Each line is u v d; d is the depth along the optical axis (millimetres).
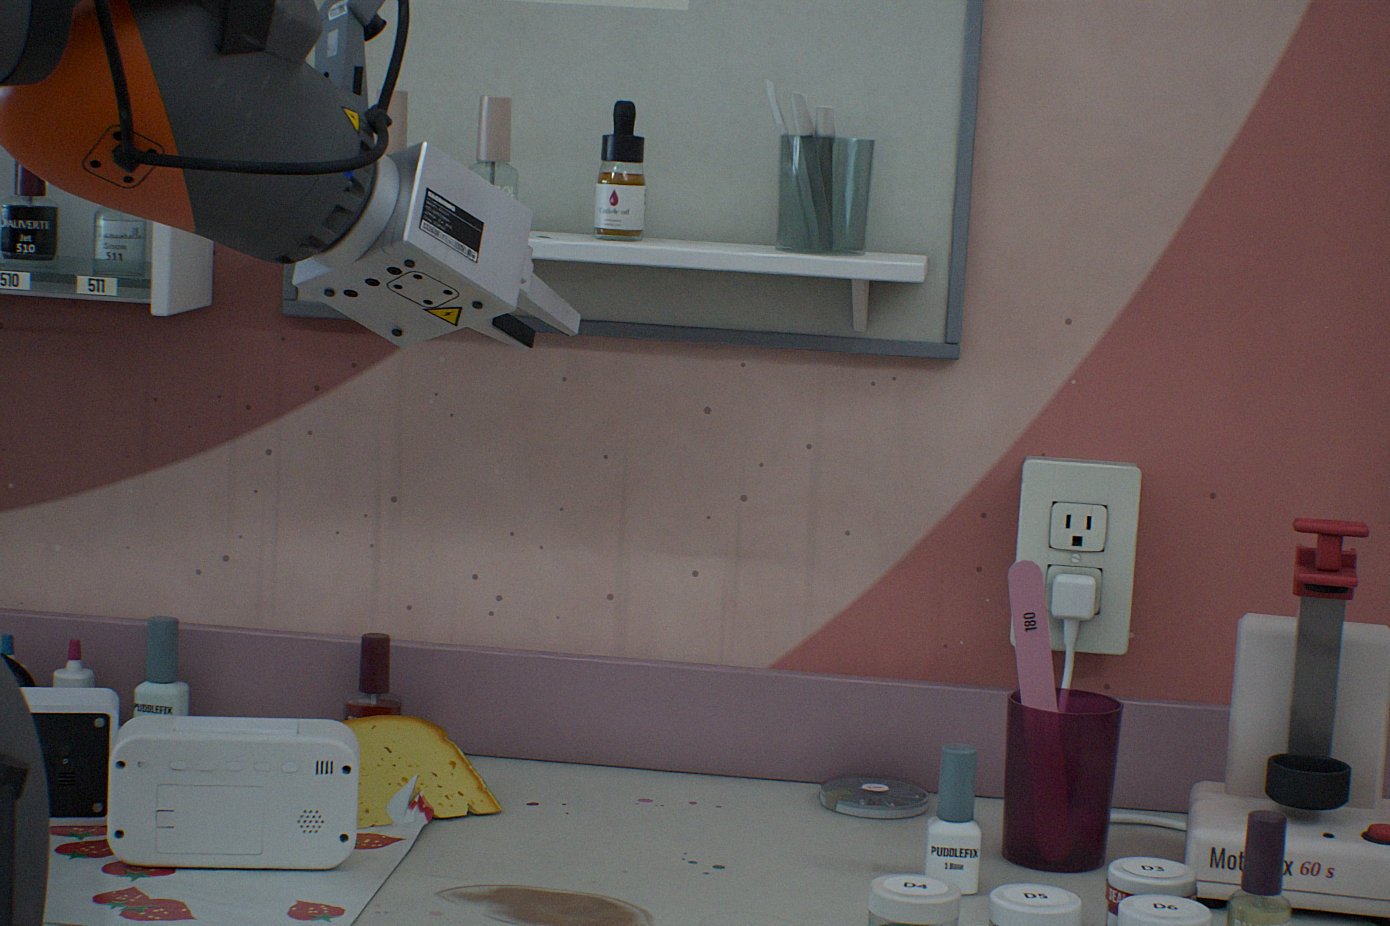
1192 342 1635
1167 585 1657
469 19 1644
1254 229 1622
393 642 1694
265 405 1705
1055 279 1639
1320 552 1451
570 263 1657
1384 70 1601
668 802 1610
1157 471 1648
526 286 1454
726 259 1555
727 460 1677
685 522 1685
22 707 842
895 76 1620
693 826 1560
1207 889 1446
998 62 1626
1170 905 1307
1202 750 1644
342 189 1351
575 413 1684
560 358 1680
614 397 1680
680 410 1676
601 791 1627
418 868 1445
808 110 1548
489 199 1427
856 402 1663
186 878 1398
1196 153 1620
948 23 1612
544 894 1406
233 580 1723
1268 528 1645
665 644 1697
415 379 1692
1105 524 1619
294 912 1352
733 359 1668
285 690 1704
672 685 1675
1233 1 1606
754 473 1676
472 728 1693
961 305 1632
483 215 1421
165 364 1709
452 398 1691
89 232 1686
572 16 1637
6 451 1728
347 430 1701
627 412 1680
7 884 775
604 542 1693
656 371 1674
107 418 1718
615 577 1695
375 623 1716
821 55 1623
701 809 1599
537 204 1655
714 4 1626
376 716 1601
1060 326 1643
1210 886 1445
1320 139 1611
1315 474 1638
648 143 1642
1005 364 1650
